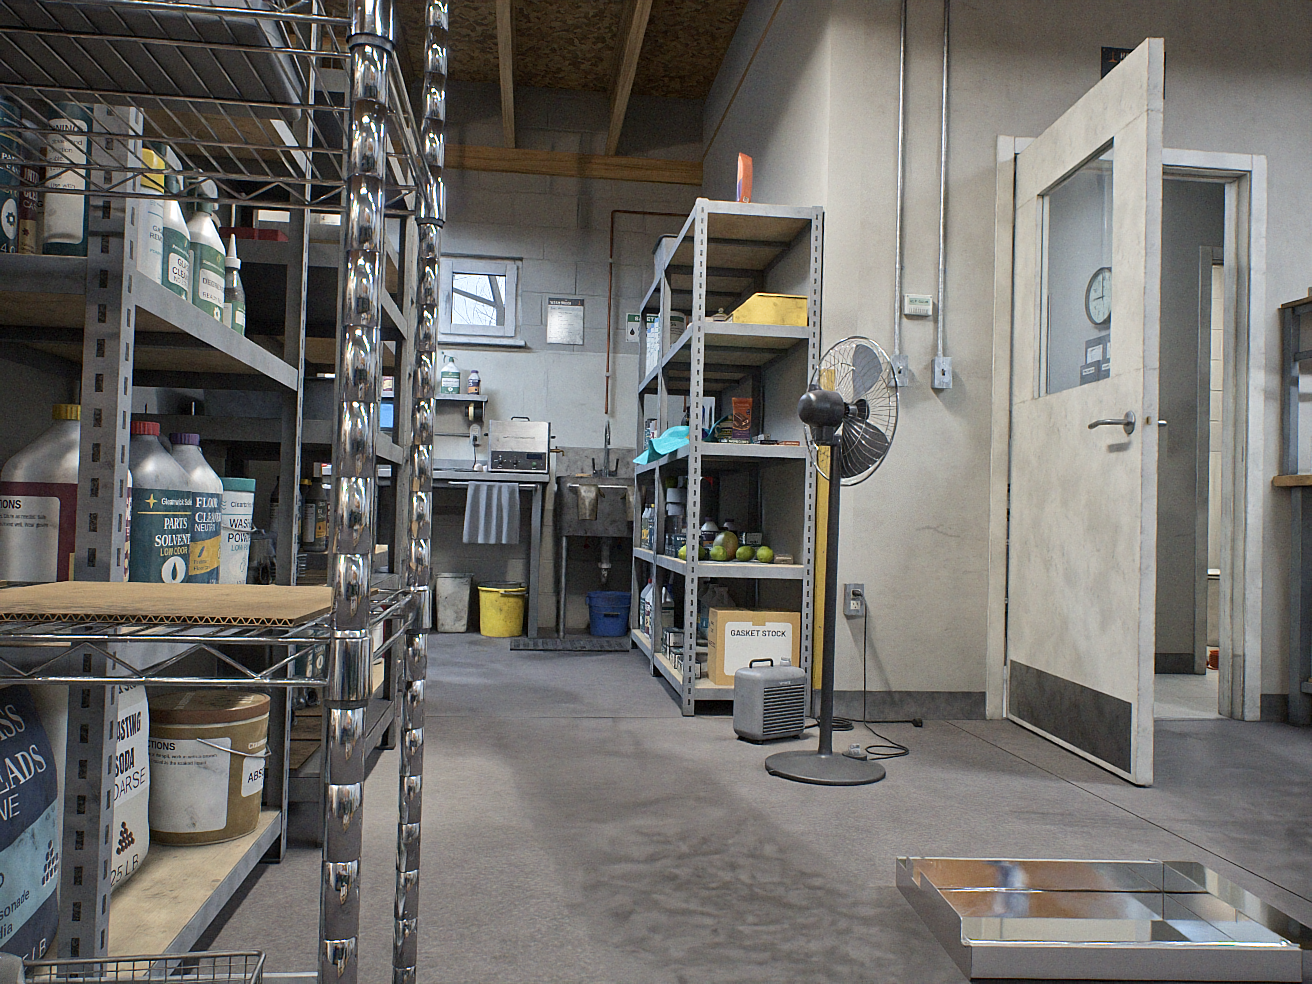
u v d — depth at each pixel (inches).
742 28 204.70
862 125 141.83
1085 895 74.60
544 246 245.10
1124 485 110.65
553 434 244.05
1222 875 79.87
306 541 119.09
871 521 140.71
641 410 210.20
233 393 94.02
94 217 43.72
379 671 139.26
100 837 43.29
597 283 246.29
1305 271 149.38
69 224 45.00
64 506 44.90
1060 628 125.46
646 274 247.73
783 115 167.89
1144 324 107.61
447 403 241.24
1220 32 148.62
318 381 94.82
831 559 109.82
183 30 29.85
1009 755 119.94
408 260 115.18
